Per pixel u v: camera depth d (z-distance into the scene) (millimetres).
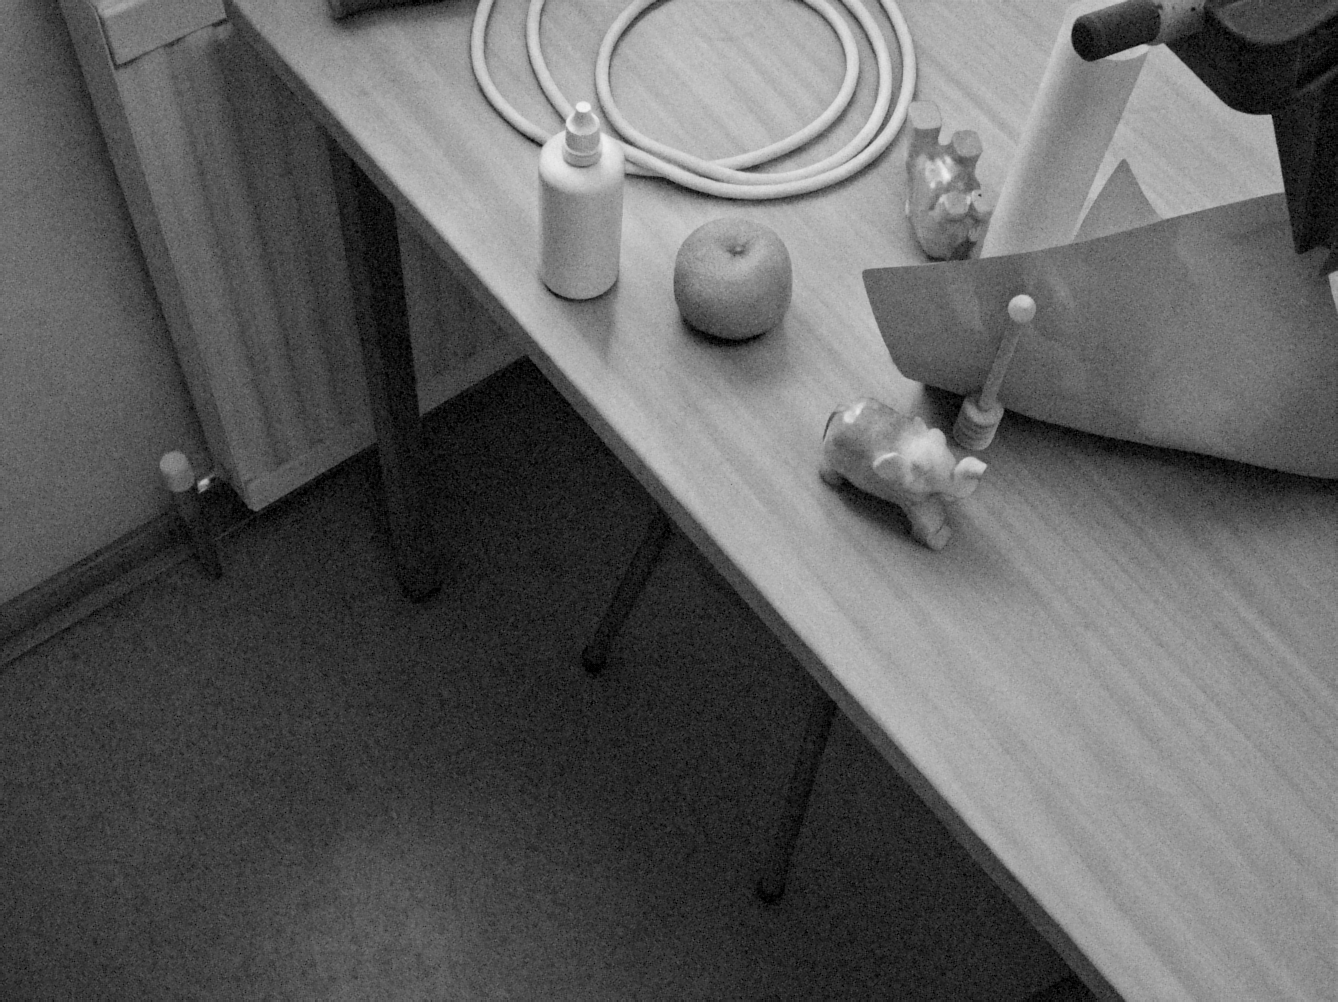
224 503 1597
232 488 1587
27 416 1337
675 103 928
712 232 821
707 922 1441
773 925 1443
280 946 1405
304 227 1237
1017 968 1438
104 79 1036
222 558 1595
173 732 1499
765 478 802
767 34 962
